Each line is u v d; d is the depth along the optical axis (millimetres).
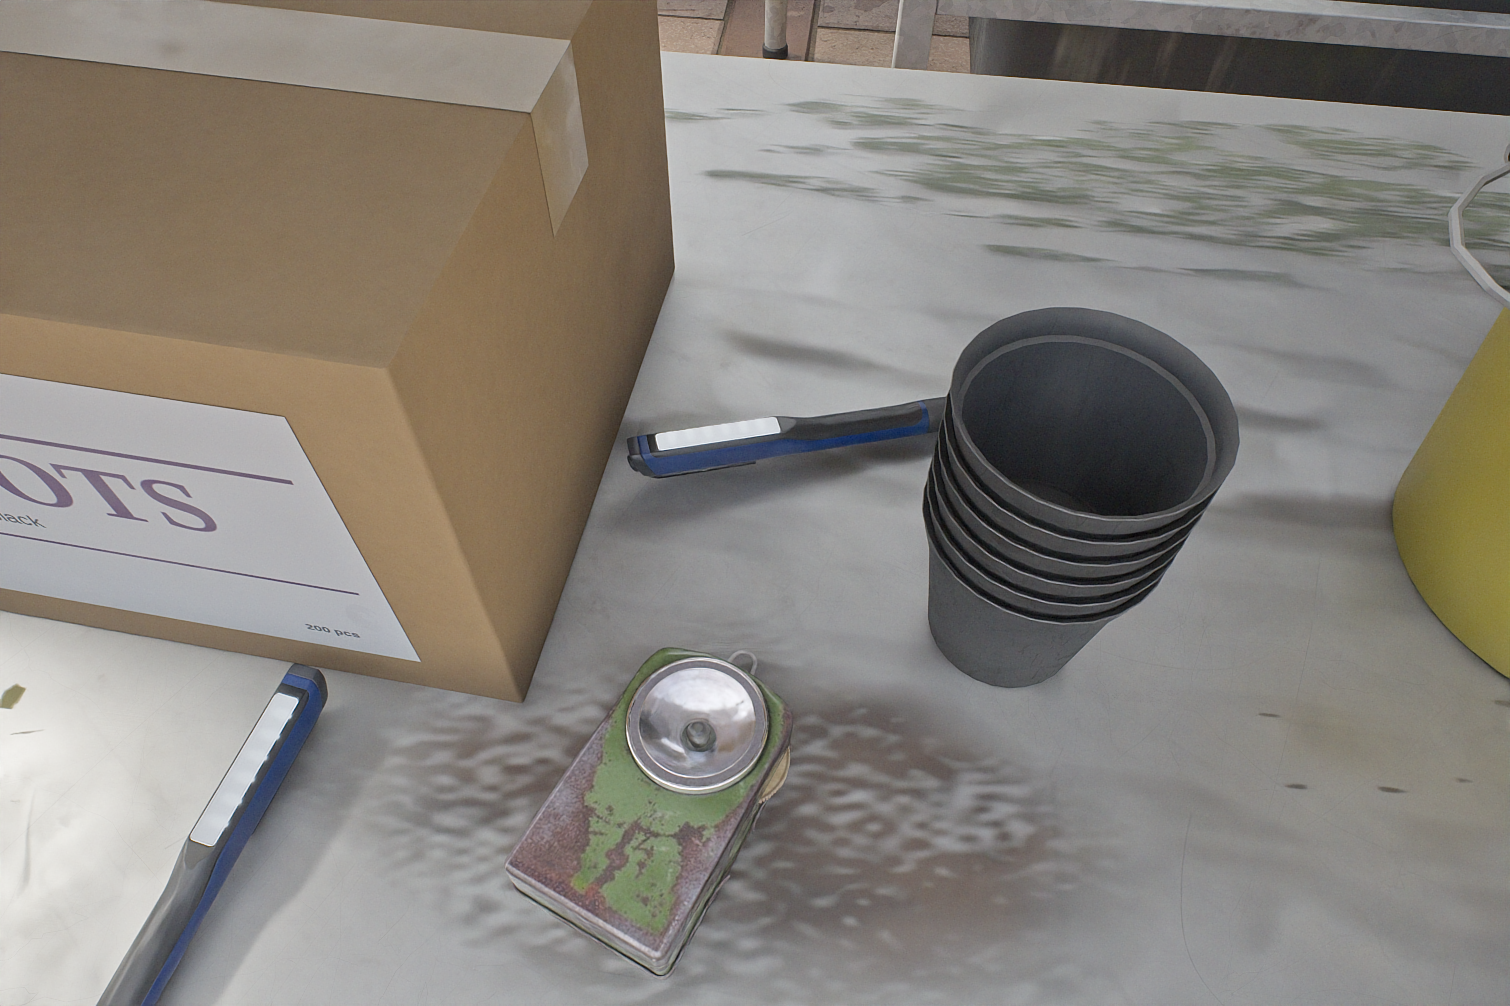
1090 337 359
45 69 334
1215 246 599
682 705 391
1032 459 401
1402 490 472
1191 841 386
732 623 440
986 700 420
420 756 401
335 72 335
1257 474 495
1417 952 363
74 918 362
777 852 380
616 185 433
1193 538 471
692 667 389
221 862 357
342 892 370
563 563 442
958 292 571
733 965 357
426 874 374
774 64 711
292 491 310
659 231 525
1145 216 615
